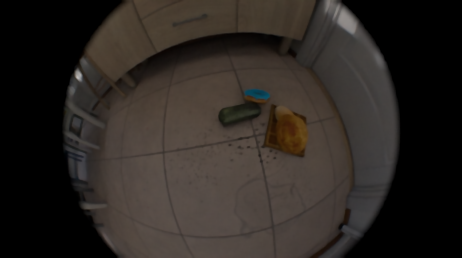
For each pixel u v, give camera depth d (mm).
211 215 242
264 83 397
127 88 462
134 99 409
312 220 202
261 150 307
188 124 342
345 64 192
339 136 309
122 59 203
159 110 367
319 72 398
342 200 200
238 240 204
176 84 413
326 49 260
